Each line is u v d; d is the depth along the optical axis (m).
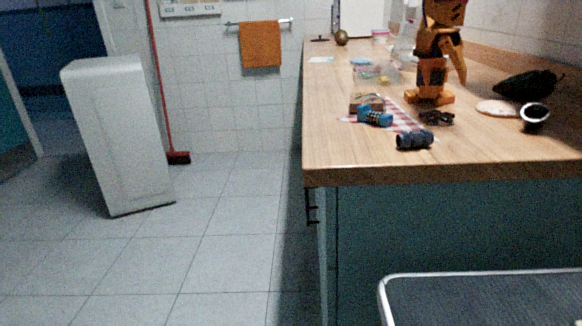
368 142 0.562
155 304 1.408
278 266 1.570
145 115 1.821
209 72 2.526
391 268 0.580
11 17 3.490
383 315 0.422
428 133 0.517
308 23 2.356
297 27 2.370
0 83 2.535
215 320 1.320
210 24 2.374
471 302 0.429
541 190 0.503
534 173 0.484
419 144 0.520
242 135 2.752
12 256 1.738
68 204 2.190
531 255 0.560
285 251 1.662
